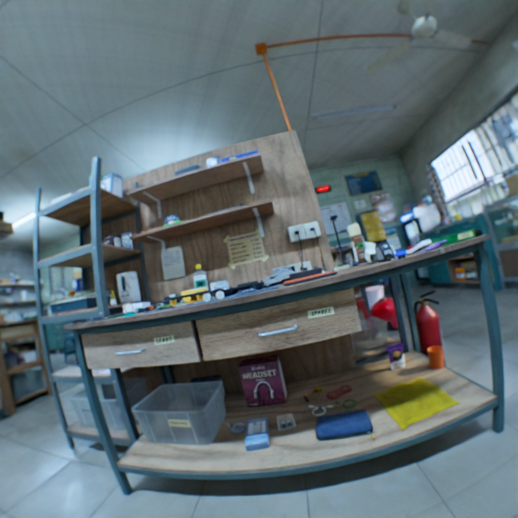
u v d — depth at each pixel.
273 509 0.475
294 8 1.187
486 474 0.341
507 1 0.859
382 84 2.074
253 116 2.365
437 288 2.866
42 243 4.182
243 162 1.136
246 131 2.615
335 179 3.939
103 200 1.114
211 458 0.597
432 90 2.171
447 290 2.565
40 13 0.699
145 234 1.101
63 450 0.750
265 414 0.838
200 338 0.603
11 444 0.693
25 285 3.820
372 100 2.345
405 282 1.089
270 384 0.919
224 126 2.431
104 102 1.598
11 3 0.547
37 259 0.966
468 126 2.118
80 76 1.259
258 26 1.304
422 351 1.076
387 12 1.212
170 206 1.328
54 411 1.172
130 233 1.268
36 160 1.890
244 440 0.681
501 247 1.713
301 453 0.564
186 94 1.828
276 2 1.128
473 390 0.561
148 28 1.113
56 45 0.944
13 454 0.619
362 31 1.406
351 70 1.856
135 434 0.773
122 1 0.869
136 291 1.196
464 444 0.484
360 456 0.503
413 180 3.667
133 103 1.733
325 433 0.615
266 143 1.328
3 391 1.025
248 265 1.230
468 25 1.208
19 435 0.796
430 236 2.820
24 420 0.979
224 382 1.148
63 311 0.932
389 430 0.555
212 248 1.263
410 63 1.757
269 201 1.060
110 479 0.606
